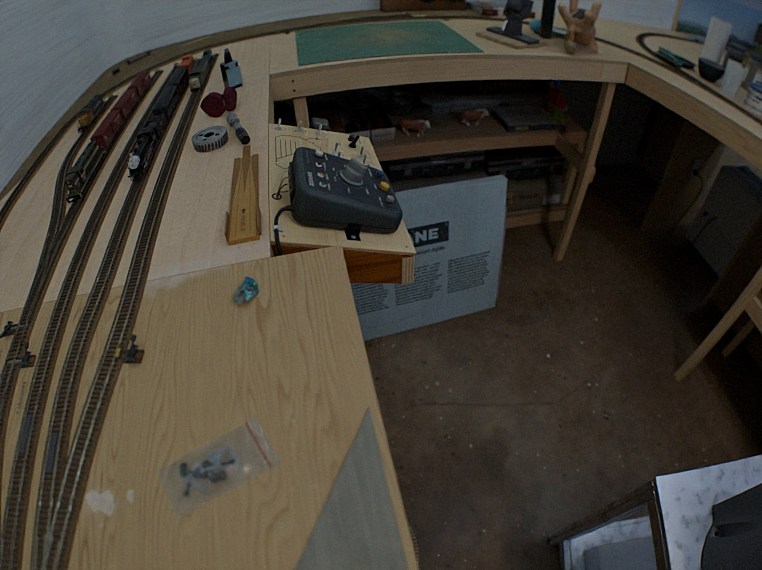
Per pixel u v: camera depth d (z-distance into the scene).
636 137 2.430
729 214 1.650
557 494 1.233
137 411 0.405
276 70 1.086
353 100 1.933
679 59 1.176
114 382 0.427
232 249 0.575
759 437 1.220
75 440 0.367
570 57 1.173
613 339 1.648
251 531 0.323
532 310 1.785
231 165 0.731
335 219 0.623
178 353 0.458
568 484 1.252
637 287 1.840
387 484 0.352
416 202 1.405
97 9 1.244
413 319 1.714
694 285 1.824
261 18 1.550
